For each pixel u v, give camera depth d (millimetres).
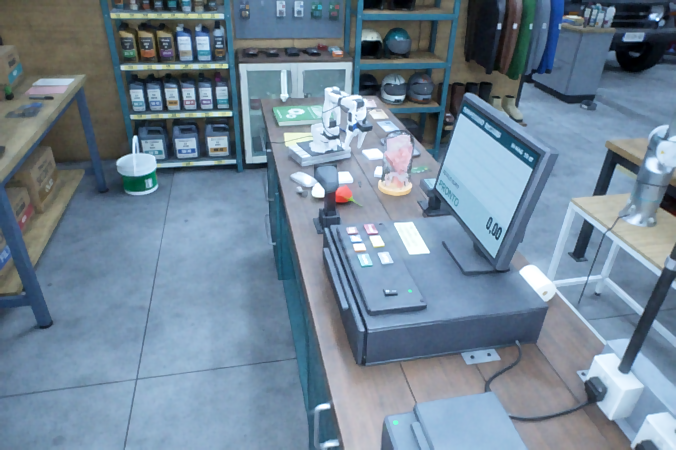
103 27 3683
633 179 4200
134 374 2219
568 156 4593
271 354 2350
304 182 1764
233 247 3117
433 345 1061
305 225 1541
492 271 1169
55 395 2108
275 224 2545
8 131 2399
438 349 1071
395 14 3660
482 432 778
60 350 2328
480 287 1121
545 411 968
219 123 4076
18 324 2467
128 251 3042
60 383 2163
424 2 4068
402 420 815
